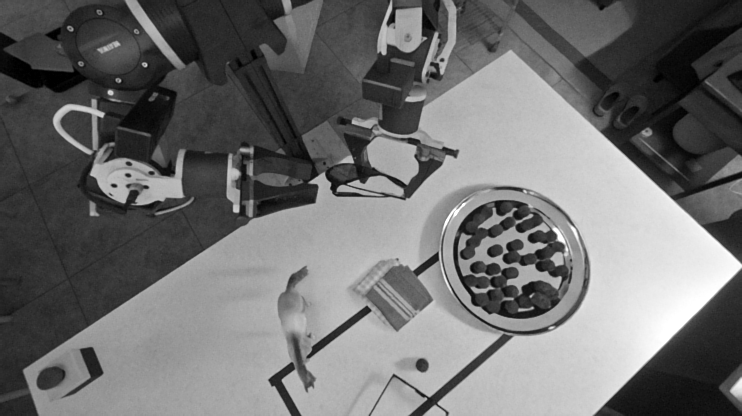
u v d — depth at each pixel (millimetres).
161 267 1514
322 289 712
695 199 1604
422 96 375
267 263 730
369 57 1881
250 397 648
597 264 726
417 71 345
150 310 700
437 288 712
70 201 1617
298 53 1714
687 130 1423
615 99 1770
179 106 1785
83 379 616
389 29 333
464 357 669
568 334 681
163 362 669
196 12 411
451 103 858
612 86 1764
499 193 763
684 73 1628
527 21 1951
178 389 653
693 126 1393
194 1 399
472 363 665
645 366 884
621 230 750
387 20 335
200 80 1838
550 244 740
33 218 1591
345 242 744
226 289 713
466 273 721
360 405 643
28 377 661
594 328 685
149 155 280
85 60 402
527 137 826
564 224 739
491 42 1911
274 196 350
